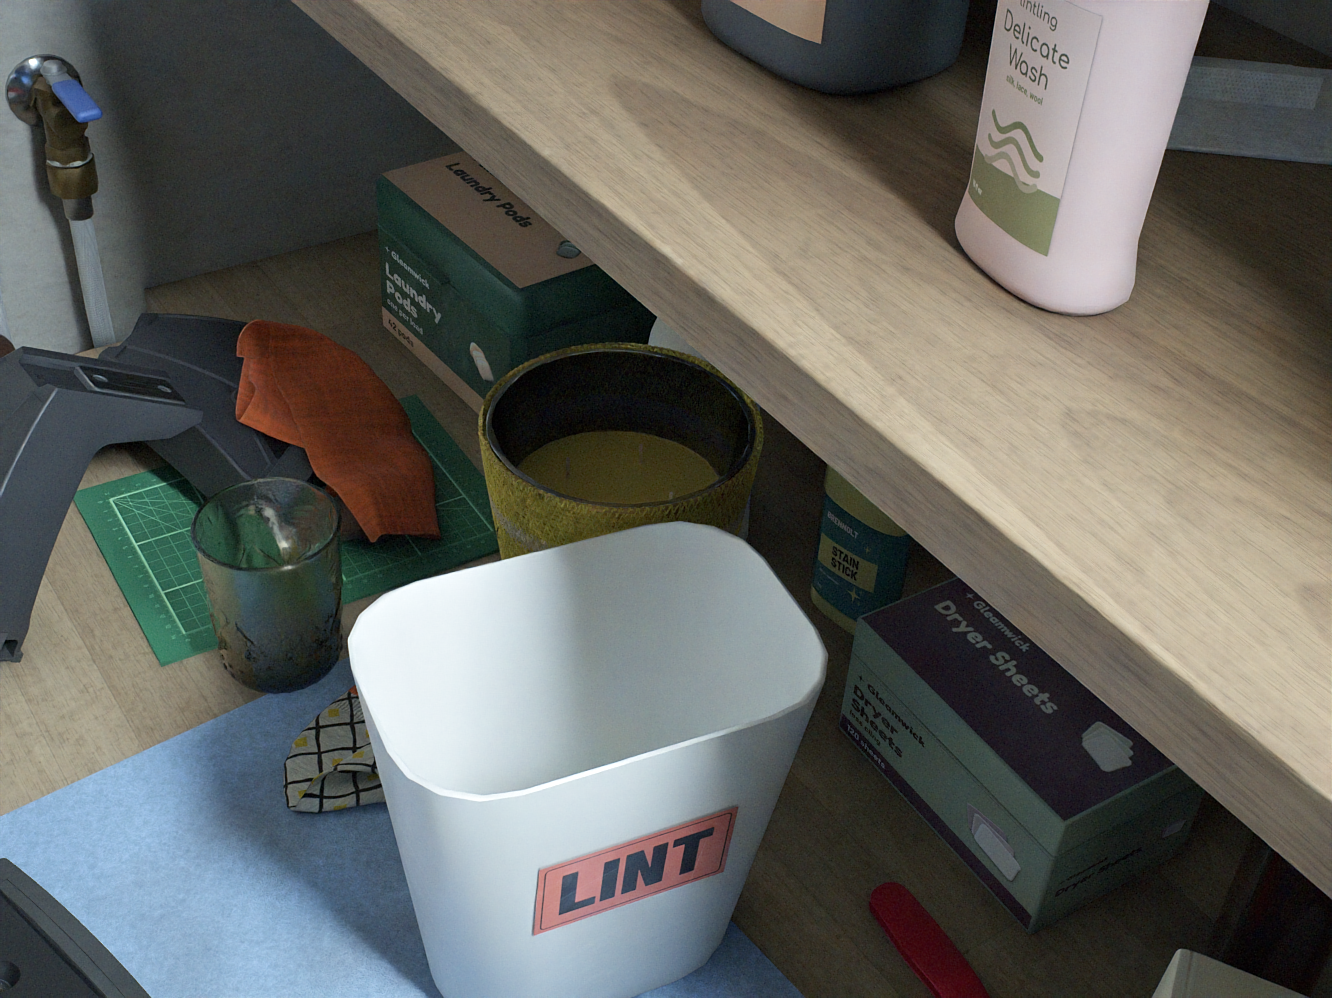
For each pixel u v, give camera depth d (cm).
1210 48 73.4
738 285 55.1
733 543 75.7
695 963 79.5
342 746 90.5
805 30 65.3
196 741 90.4
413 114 131.3
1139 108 50.2
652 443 94.1
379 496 101.4
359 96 127.6
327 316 124.5
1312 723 40.8
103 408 94.5
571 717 79.7
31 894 76.6
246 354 105.9
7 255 118.3
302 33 122.0
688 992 80.0
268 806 87.2
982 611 90.5
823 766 92.4
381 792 87.2
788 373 52.4
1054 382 51.8
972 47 71.8
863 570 97.6
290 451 102.9
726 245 57.1
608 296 110.3
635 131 63.4
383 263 119.7
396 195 114.6
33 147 115.0
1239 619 43.6
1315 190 63.3
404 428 109.8
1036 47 51.2
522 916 69.4
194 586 100.1
